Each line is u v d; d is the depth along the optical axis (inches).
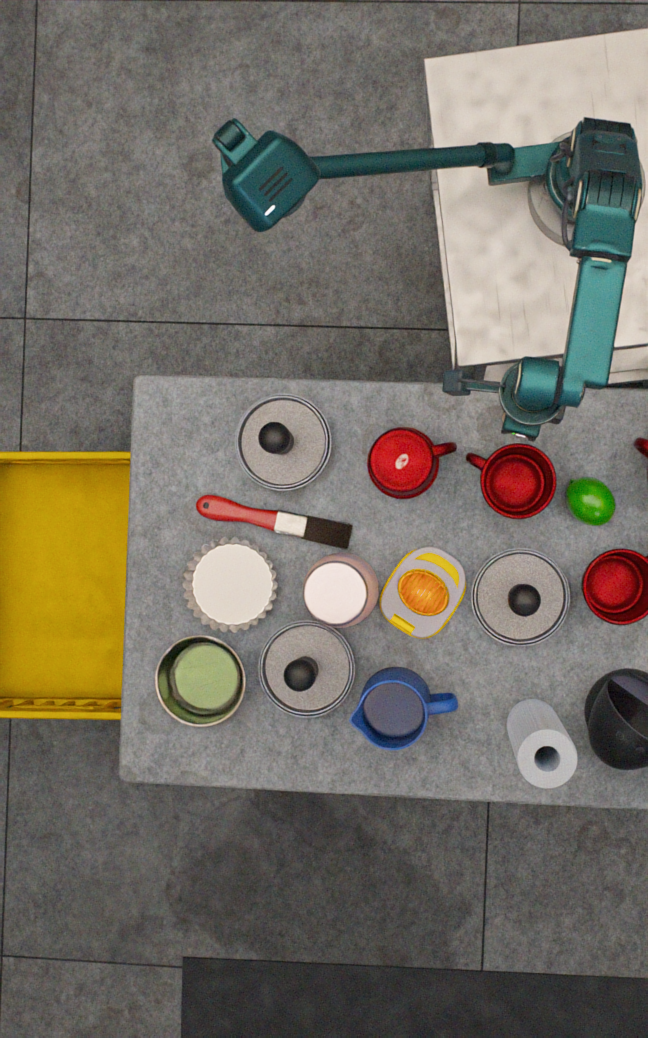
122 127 99.84
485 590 66.00
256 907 99.20
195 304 99.45
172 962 99.69
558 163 64.76
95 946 100.14
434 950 98.19
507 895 97.76
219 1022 99.23
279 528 66.63
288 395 66.36
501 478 66.28
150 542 67.80
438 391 66.66
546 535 66.26
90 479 86.15
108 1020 100.08
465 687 66.59
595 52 70.29
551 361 53.15
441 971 97.95
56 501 86.32
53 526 86.34
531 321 70.58
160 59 99.61
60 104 100.20
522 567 65.86
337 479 67.06
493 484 66.33
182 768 67.70
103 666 86.11
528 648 66.35
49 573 86.37
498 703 66.47
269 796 99.10
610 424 66.01
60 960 100.35
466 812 97.98
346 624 62.36
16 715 80.04
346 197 98.56
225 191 54.21
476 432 66.52
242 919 99.28
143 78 99.71
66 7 100.15
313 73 98.73
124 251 99.85
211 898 99.46
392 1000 98.24
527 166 67.13
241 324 99.18
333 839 98.74
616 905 97.16
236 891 99.31
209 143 99.34
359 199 98.48
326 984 98.61
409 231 98.21
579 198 53.88
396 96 98.26
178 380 67.67
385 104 98.32
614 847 97.16
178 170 99.52
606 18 97.07
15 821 100.60
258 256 99.07
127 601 67.90
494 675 66.48
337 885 98.73
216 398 67.53
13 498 86.54
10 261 100.53
